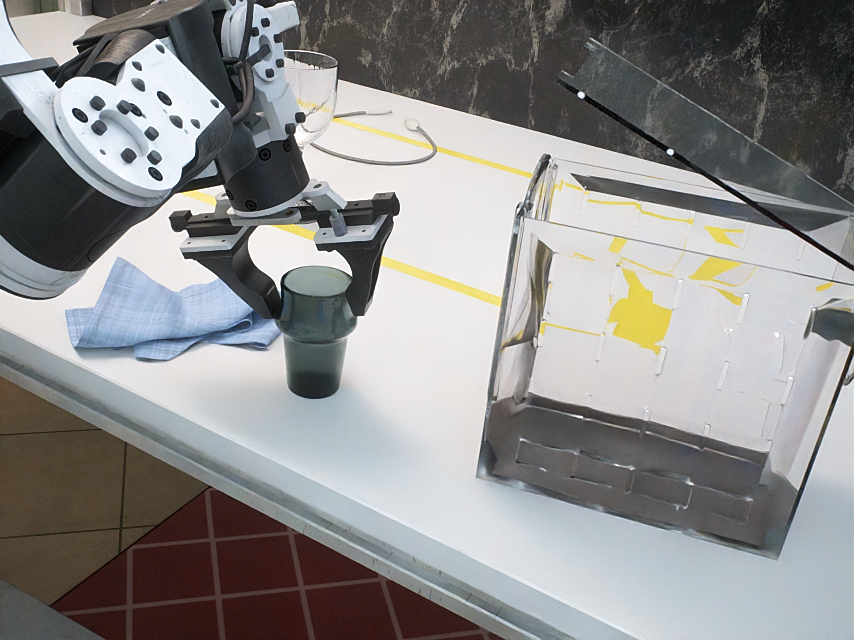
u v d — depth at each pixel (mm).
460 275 916
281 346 767
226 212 652
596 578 566
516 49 1330
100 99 376
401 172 1156
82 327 755
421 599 1589
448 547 580
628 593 557
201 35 484
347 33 1468
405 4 1396
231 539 1672
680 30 1204
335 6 1461
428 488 625
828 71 1132
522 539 590
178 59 465
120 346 732
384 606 1567
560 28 1286
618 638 536
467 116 1394
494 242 994
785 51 1148
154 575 1579
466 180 1153
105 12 1724
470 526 596
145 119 399
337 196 622
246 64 543
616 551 588
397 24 1415
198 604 1533
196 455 711
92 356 727
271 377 725
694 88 1222
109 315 734
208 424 664
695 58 1207
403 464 645
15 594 912
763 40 1157
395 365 758
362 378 736
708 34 1188
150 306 752
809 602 565
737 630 539
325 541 656
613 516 618
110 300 746
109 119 387
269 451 644
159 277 853
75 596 1523
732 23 1168
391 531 602
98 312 732
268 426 669
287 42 1534
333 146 1217
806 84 1150
